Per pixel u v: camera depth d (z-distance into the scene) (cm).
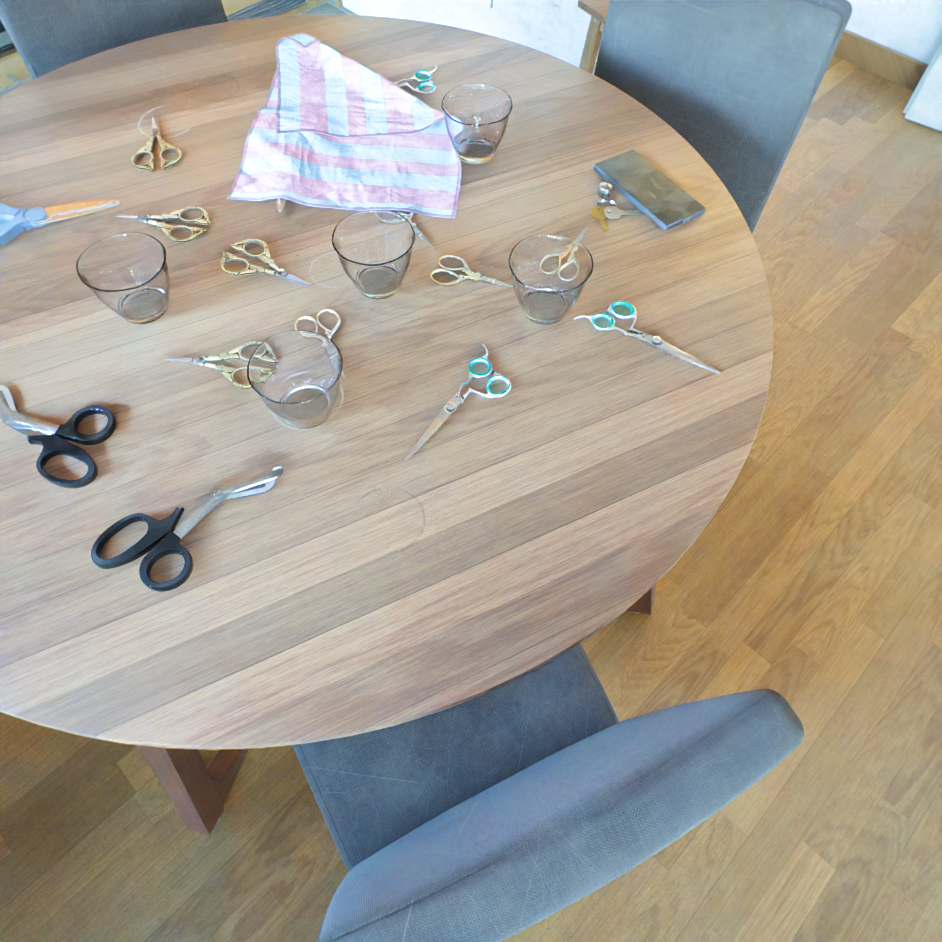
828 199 216.9
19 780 128.3
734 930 118.4
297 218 94.3
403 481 73.6
